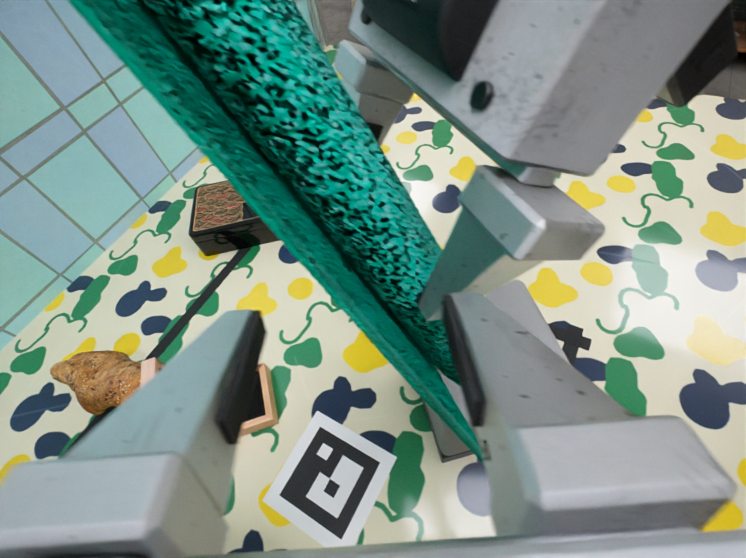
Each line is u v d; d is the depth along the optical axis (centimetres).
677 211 48.0
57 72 45.3
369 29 13.0
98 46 48.0
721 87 172.8
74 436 41.9
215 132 7.9
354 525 34.0
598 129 9.1
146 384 7.5
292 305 47.7
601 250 46.3
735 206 47.3
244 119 10.2
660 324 40.4
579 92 8.0
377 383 40.8
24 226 47.4
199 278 52.0
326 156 10.4
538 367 7.1
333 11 268.6
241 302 48.9
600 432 5.5
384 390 40.3
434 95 10.3
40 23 42.6
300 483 36.4
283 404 40.9
